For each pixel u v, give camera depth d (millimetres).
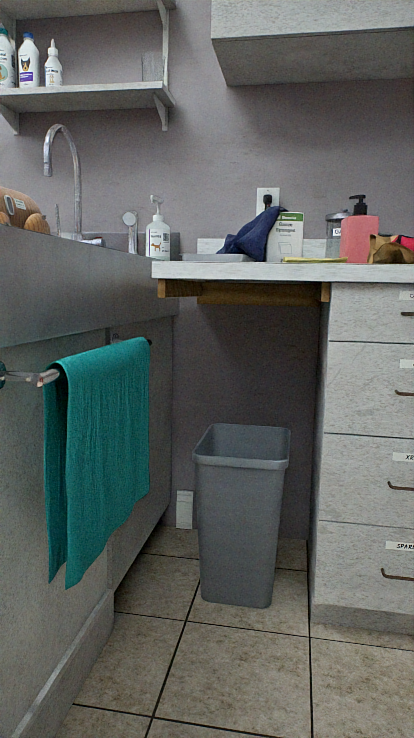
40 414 895
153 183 1705
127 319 1225
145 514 1532
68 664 1033
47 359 910
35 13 1649
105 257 1069
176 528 1858
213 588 1410
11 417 803
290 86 1591
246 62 1451
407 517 1191
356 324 1148
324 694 1108
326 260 1209
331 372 1173
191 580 1530
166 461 1757
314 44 1337
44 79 1718
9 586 822
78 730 1005
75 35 1680
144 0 1561
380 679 1155
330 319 1156
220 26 1312
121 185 1725
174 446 1826
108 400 864
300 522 1787
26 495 861
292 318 1691
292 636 1292
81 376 751
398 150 1565
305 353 1700
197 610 1387
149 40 1643
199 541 1403
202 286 1707
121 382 925
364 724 1034
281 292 1666
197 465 1355
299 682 1141
